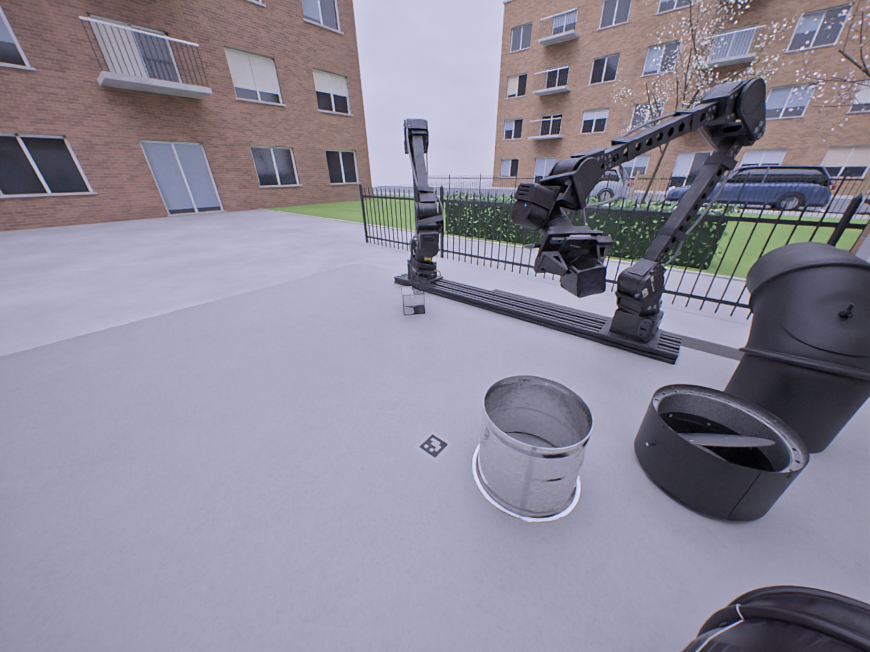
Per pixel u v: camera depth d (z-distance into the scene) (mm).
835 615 196
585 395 664
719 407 503
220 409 635
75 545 404
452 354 818
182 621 334
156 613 341
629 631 324
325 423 597
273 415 618
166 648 315
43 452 541
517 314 1007
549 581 364
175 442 558
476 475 490
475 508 443
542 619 333
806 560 381
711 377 717
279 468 507
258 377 734
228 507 448
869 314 465
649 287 733
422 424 592
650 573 370
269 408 637
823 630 177
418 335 916
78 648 316
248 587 361
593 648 312
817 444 512
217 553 394
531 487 405
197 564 383
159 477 494
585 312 3041
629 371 742
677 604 343
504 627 327
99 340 907
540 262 541
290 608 343
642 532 412
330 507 447
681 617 333
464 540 405
